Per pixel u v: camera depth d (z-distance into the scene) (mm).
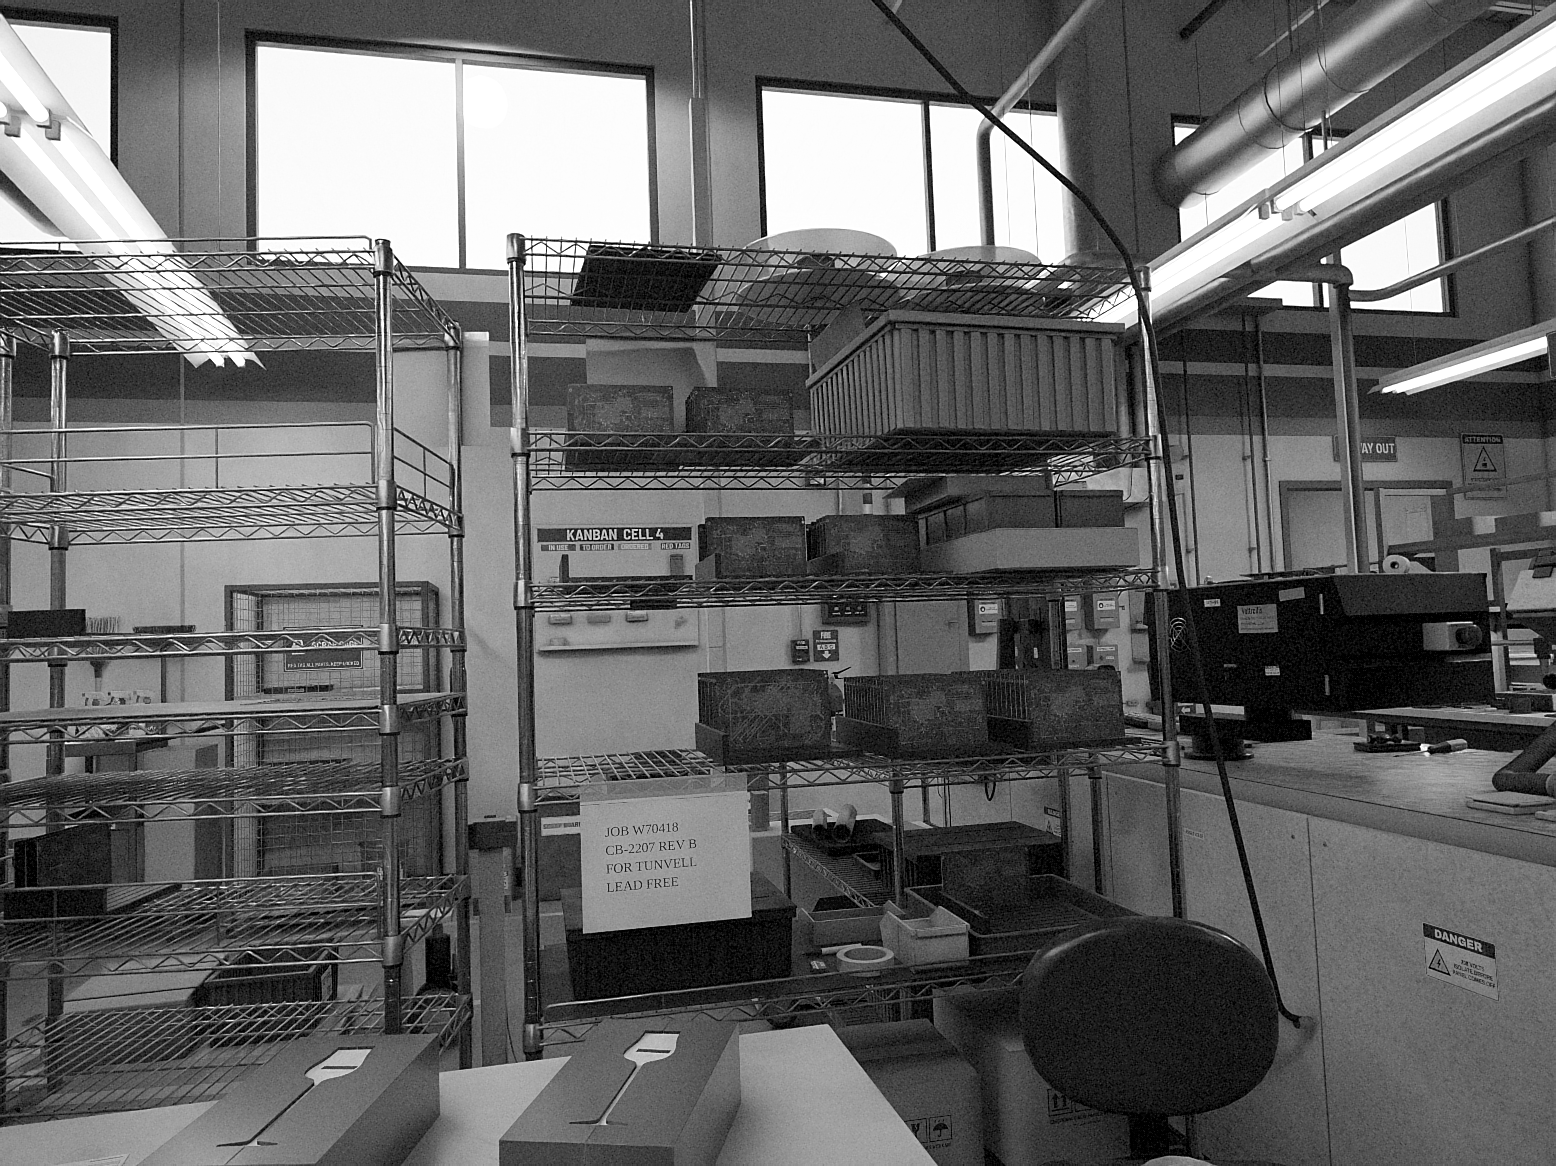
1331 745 2603
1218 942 1571
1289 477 6832
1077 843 2688
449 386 2077
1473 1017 1551
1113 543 1900
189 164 5427
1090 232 6314
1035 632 3044
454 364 2080
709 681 2011
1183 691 2267
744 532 2061
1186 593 1864
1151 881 2365
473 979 4000
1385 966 1711
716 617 3831
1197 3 6923
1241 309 6696
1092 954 1583
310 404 5480
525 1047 1648
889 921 1954
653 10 6060
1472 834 1580
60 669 2011
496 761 5572
